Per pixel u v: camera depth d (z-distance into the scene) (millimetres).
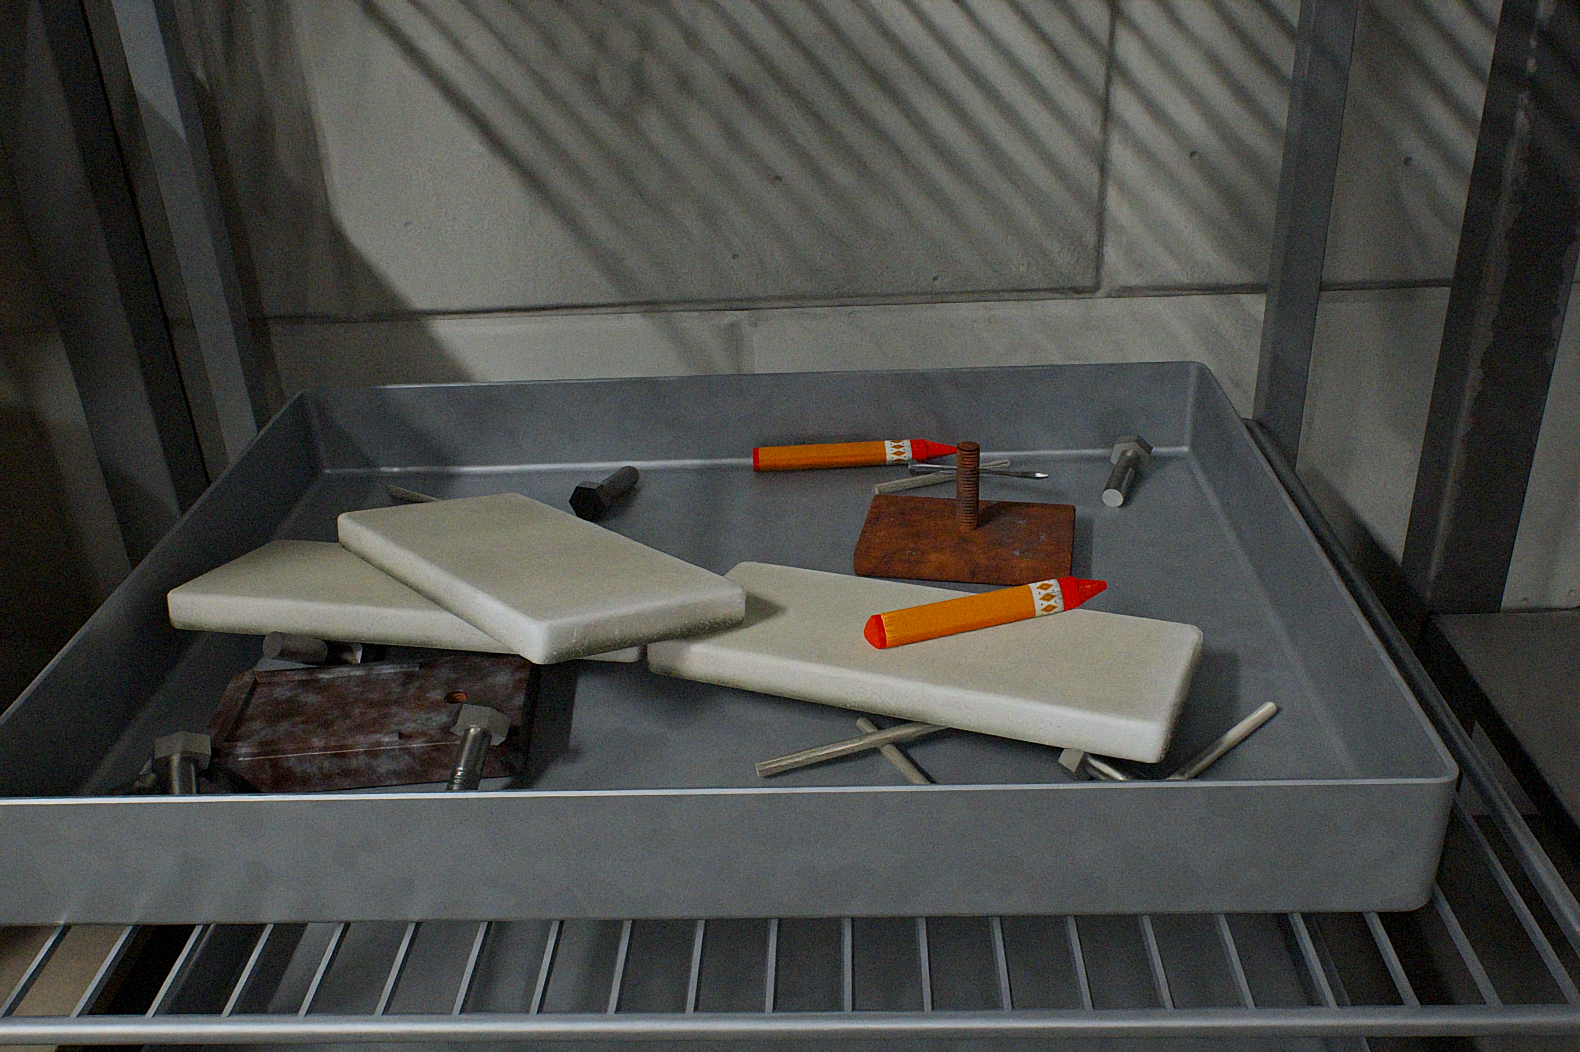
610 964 675
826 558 609
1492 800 455
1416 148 703
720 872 410
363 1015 394
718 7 683
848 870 408
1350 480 790
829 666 474
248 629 523
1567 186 635
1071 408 679
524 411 689
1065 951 669
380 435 698
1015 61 690
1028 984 652
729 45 691
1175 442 686
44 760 464
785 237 735
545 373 775
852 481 675
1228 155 708
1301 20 638
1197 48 685
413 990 666
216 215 693
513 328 764
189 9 691
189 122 668
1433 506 725
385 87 705
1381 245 727
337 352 773
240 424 734
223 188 732
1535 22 605
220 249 697
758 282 747
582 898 416
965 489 589
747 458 697
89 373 736
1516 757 643
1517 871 850
